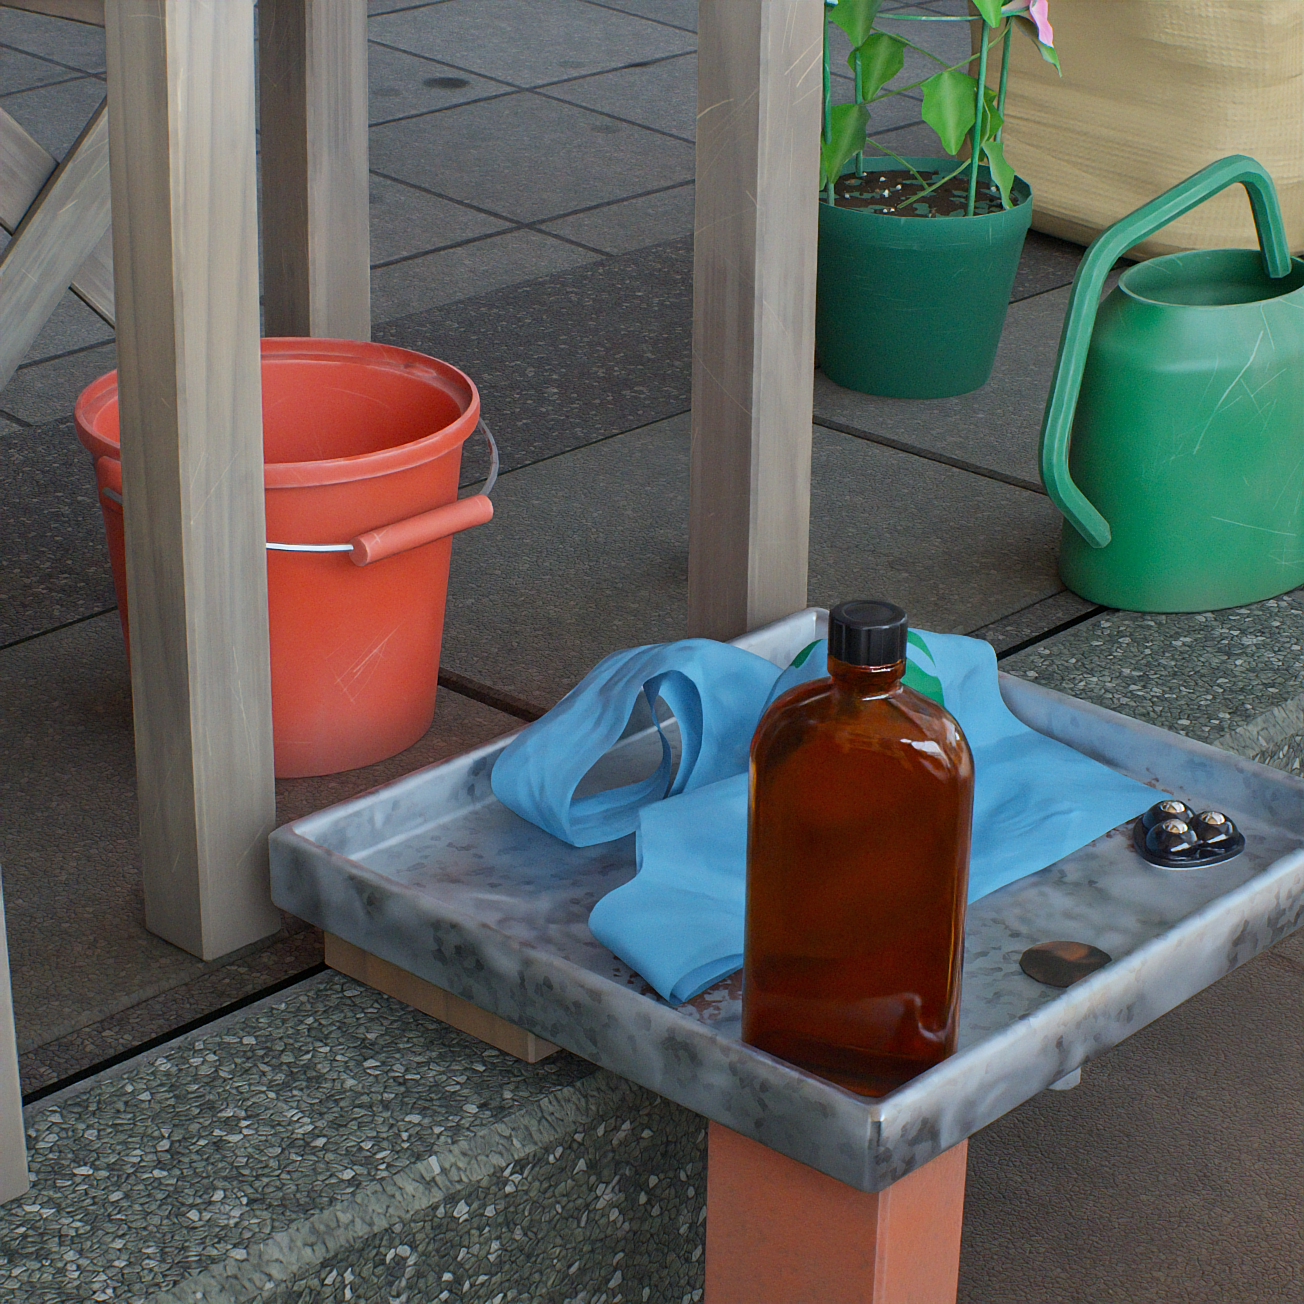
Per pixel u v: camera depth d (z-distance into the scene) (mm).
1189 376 1942
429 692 1810
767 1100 1352
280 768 1762
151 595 1515
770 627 1780
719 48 1707
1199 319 1950
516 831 1609
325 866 1517
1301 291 1990
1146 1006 1452
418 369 1843
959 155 2799
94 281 1892
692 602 1840
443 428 1820
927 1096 1335
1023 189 2393
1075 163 2688
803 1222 1389
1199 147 2595
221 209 1443
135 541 1512
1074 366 1914
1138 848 1589
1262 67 2550
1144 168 2636
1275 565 2016
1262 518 1995
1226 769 1631
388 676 1764
